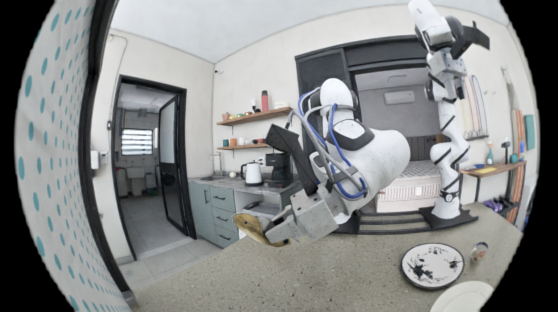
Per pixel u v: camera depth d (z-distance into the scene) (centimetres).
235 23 152.8
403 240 47.4
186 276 37.8
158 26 121.8
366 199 22.1
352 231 64.0
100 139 95.1
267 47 184.9
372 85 354.3
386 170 21.8
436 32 16.7
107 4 7.1
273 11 139.0
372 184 21.8
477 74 58.6
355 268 40.8
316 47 152.2
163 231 188.3
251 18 147.7
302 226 20.4
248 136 196.3
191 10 116.4
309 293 33.3
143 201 313.7
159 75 157.5
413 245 41.2
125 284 18.3
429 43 21.5
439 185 149.5
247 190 133.9
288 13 142.9
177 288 30.5
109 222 89.3
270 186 135.4
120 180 301.8
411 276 25.2
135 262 97.4
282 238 22.6
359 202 21.8
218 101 228.7
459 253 19.7
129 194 350.5
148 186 389.0
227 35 173.0
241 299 31.4
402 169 22.6
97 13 7.0
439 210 49.6
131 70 123.0
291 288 36.5
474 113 67.5
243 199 155.5
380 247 48.7
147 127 432.7
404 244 44.5
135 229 169.8
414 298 17.2
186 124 194.9
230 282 38.9
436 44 20.1
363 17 122.9
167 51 163.2
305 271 44.5
